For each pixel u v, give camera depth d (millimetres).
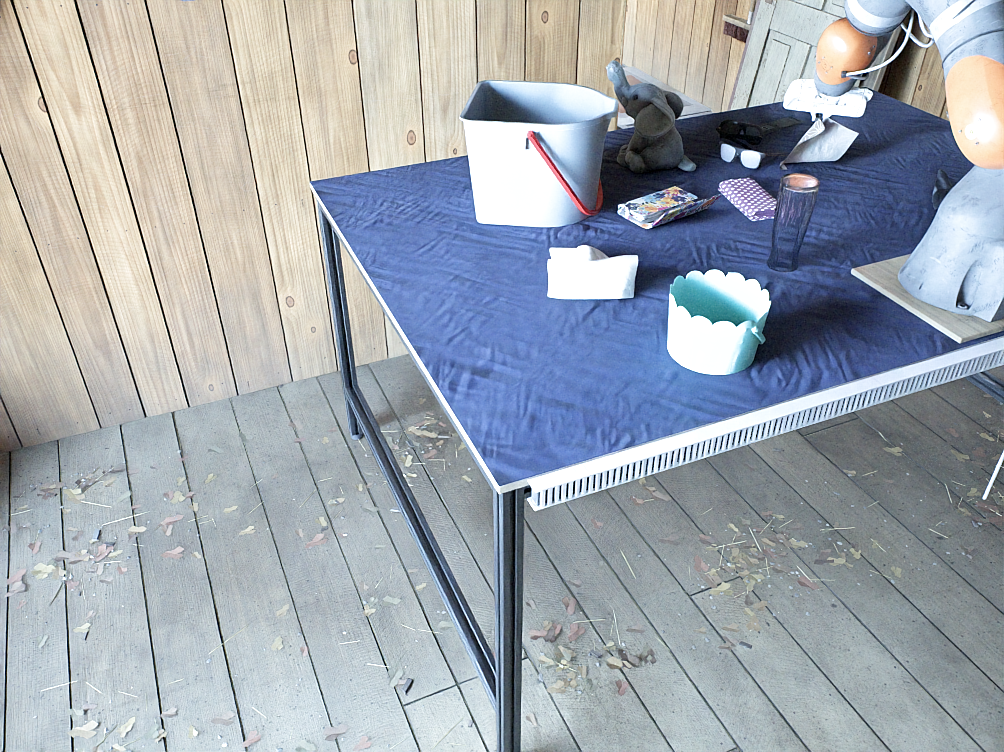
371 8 2521
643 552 2449
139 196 2543
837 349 1700
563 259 1938
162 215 2600
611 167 2425
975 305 1761
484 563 2418
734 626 2241
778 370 1645
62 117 2352
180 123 2480
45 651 2197
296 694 2093
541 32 2772
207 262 2760
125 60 2338
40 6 2198
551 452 1459
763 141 2572
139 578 2383
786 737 1998
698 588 2345
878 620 2261
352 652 2187
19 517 2574
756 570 2393
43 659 2179
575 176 2060
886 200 2241
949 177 2353
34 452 2807
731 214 2182
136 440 2851
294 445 2828
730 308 1728
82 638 2222
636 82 5461
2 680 2132
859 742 1989
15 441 2803
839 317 1793
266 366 3027
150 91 2404
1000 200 1696
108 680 2128
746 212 2167
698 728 2017
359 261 1995
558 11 2757
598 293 1838
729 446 1528
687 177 2367
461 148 2877
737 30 4691
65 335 2679
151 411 2941
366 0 2503
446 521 2549
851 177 2359
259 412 2967
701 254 2015
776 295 1865
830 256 2003
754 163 2395
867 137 2590
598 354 1690
